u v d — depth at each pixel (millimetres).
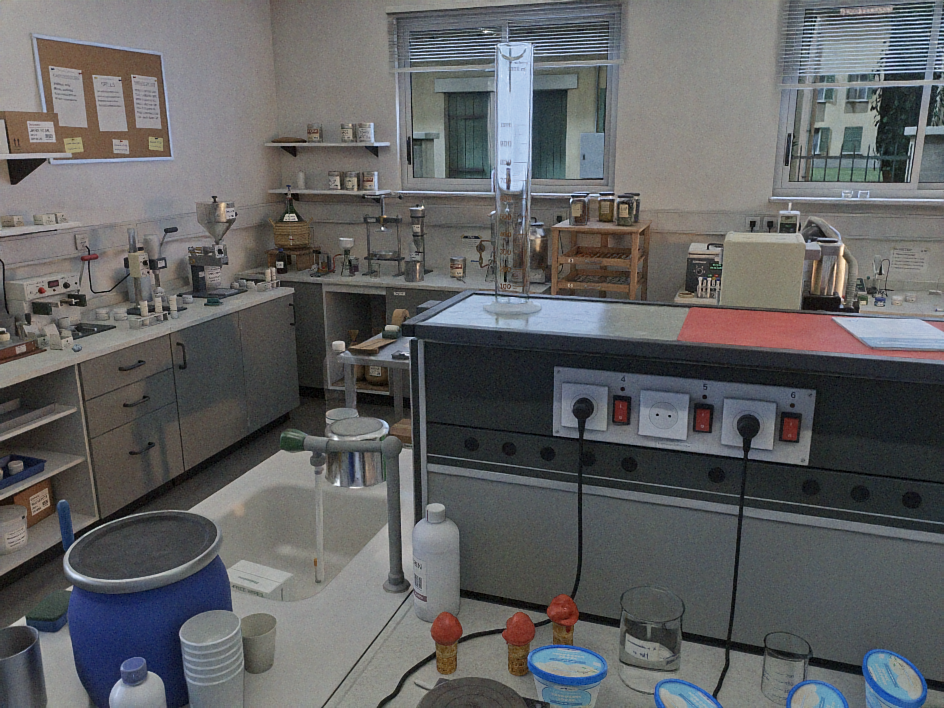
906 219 4741
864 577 1342
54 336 3550
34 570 3447
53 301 3870
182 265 5147
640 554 1470
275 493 2172
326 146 5945
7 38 3845
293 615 1563
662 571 1464
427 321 1433
